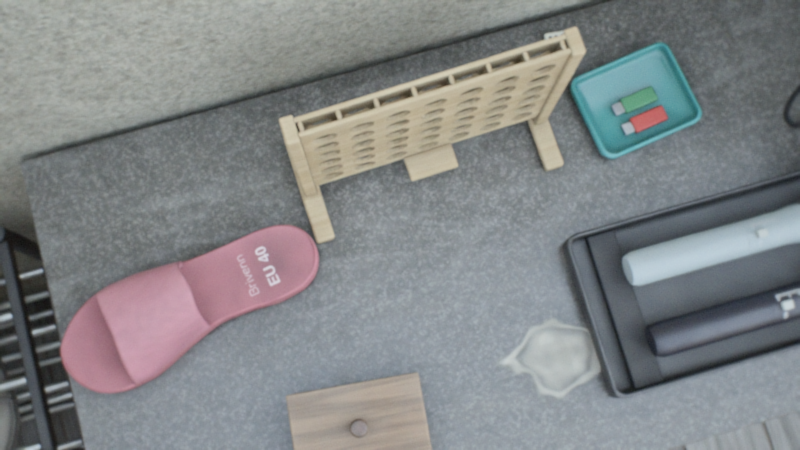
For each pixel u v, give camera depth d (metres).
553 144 1.065
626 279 1.037
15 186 1.177
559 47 0.865
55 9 0.781
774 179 1.041
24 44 0.824
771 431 1.810
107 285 1.049
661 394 1.032
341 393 0.980
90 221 1.061
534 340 1.040
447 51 1.095
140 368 0.989
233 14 0.882
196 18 0.869
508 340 1.041
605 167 1.073
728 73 1.092
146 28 0.860
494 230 1.061
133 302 0.980
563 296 1.049
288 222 1.062
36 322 1.840
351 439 0.973
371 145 0.942
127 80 0.960
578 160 1.074
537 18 1.120
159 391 1.031
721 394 1.032
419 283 1.051
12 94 0.916
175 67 0.963
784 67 1.093
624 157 1.075
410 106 0.857
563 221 1.063
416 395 0.980
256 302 1.018
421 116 0.900
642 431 1.025
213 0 0.844
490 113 0.973
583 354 1.037
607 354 1.035
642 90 1.076
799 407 1.030
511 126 1.081
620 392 1.026
